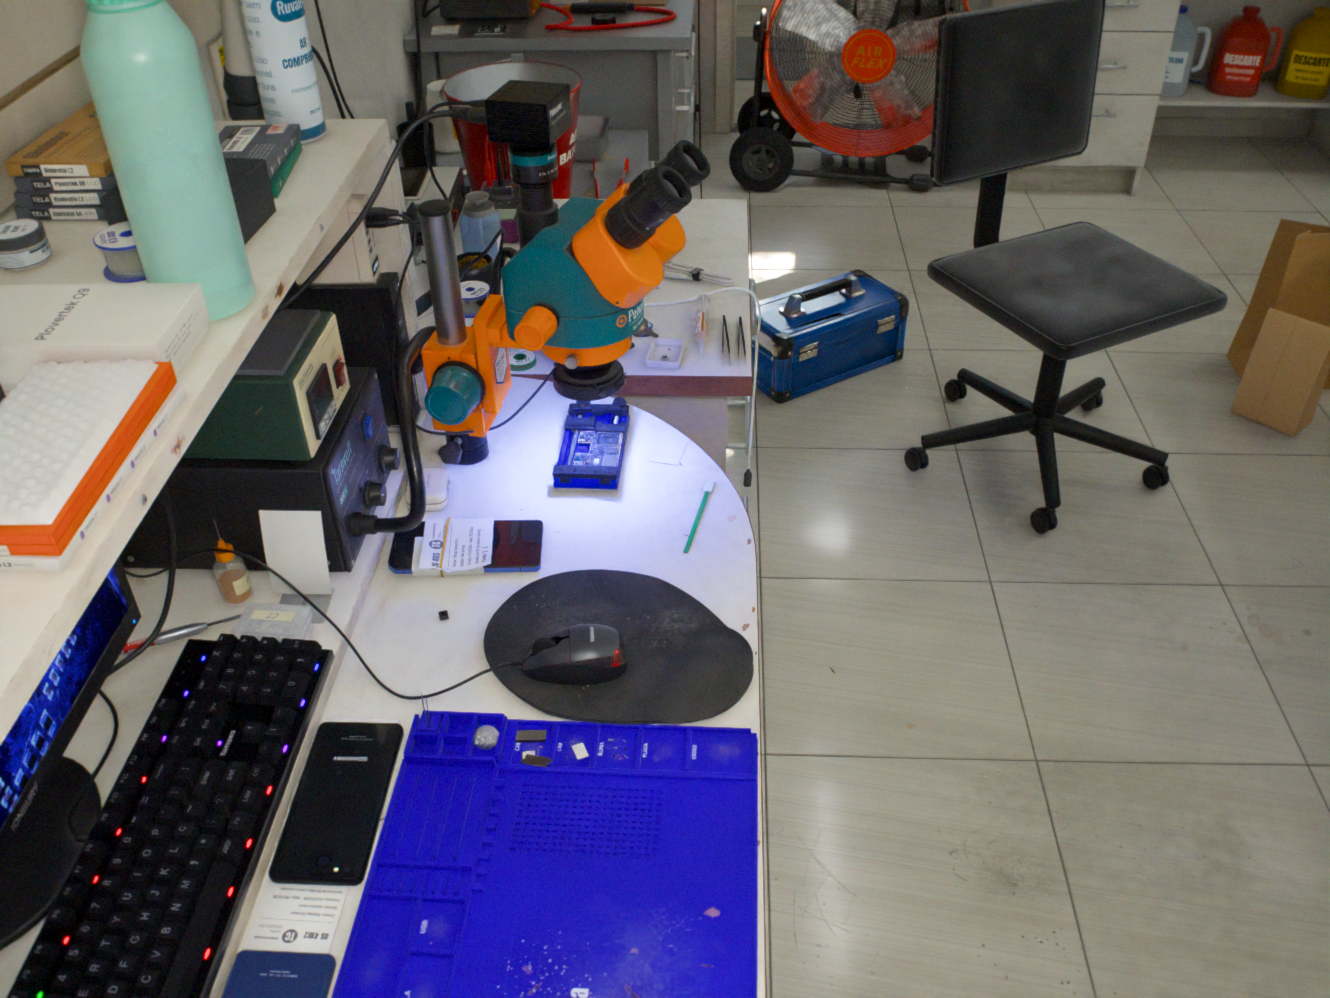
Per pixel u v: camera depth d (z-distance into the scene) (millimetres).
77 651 940
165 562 1163
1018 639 2184
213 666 1026
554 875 908
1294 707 2033
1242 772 1923
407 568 1190
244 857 891
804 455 2667
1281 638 2169
